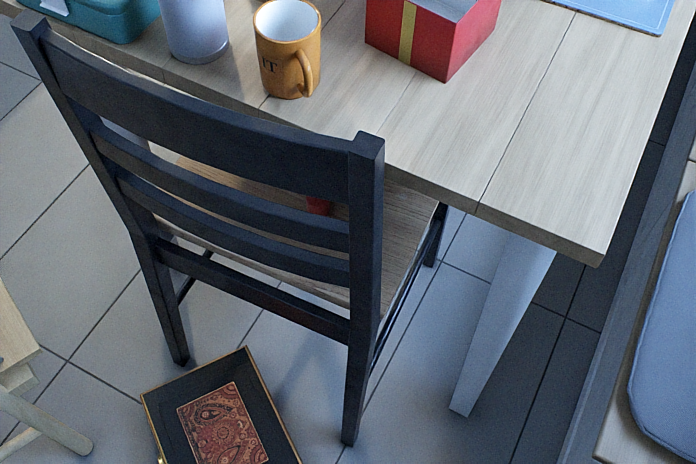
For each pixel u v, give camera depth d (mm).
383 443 1393
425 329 1533
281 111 871
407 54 906
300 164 690
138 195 961
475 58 929
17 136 1823
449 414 1428
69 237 1653
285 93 870
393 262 1090
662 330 1005
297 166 694
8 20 2072
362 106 877
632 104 886
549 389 1461
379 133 853
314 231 807
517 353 1505
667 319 1015
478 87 899
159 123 729
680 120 1712
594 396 1254
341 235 799
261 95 885
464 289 1590
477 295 1582
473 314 1555
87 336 1514
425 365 1486
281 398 1442
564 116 873
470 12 839
